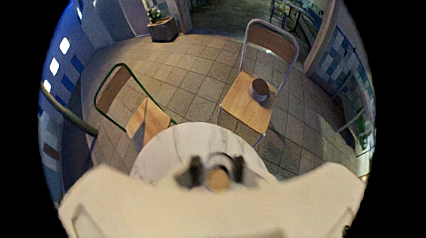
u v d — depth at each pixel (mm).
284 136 988
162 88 1449
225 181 67
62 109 465
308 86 1165
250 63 1421
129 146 1186
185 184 76
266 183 52
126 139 1231
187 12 1693
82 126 967
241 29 1837
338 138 748
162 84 1479
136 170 347
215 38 1761
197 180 81
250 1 2887
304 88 1162
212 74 1414
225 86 1313
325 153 771
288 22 2079
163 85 1468
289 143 950
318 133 895
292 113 1063
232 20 2050
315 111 1007
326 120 916
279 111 1100
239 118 656
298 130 977
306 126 969
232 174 89
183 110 1264
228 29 1867
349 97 578
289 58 487
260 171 63
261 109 658
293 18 2319
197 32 1940
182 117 1232
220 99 1254
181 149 359
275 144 978
